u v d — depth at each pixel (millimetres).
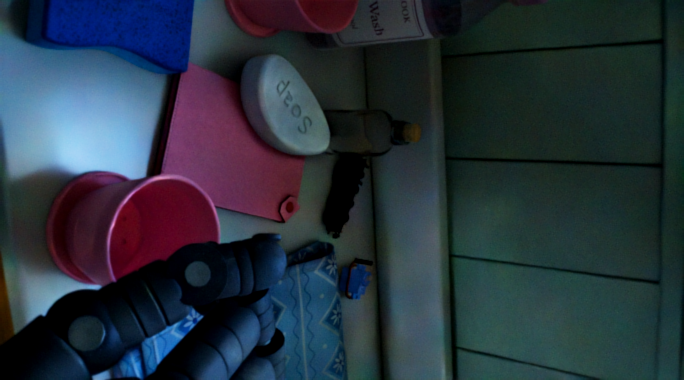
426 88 577
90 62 395
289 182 529
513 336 597
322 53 568
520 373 599
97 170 403
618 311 531
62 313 214
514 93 556
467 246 611
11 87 357
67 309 214
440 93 584
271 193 514
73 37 357
